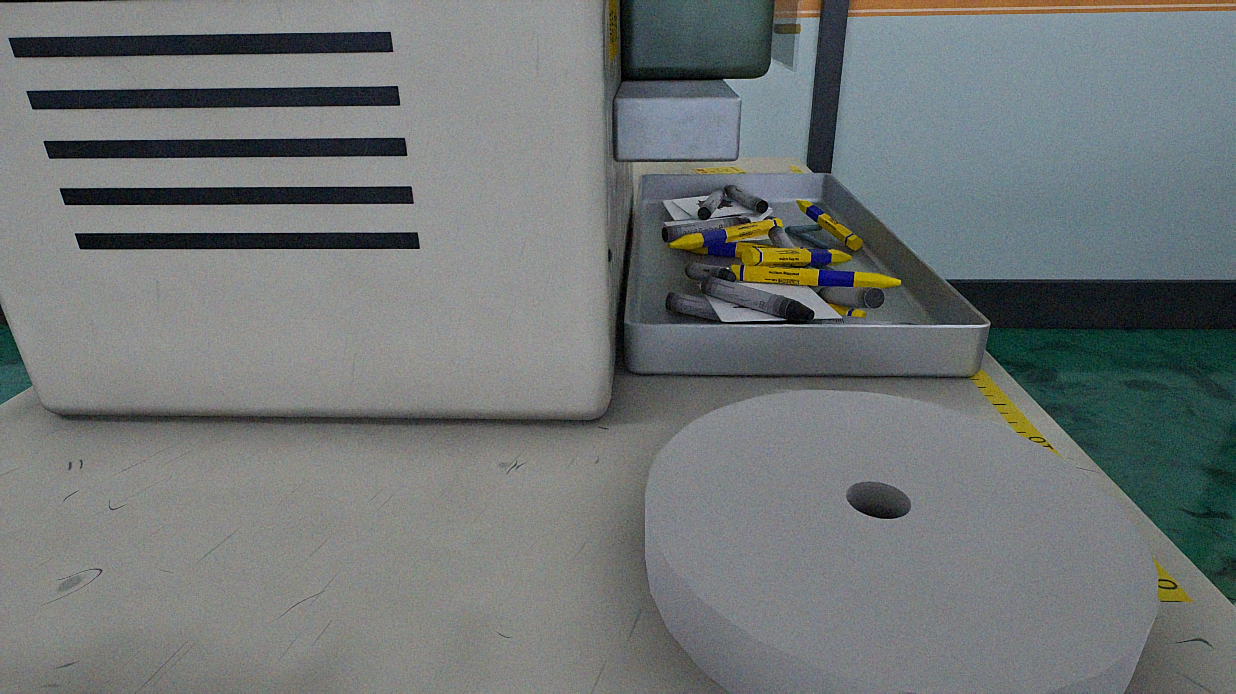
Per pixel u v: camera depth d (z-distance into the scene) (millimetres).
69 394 396
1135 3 2005
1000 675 206
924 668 209
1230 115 2115
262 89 323
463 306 363
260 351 379
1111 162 2185
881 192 2253
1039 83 2102
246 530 317
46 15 315
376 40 312
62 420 407
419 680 244
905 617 226
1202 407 1906
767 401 353
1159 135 2146
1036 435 376
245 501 336
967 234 2296
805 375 439
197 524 321
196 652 256
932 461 304
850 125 2174
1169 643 253
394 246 351
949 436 321
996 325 2389
